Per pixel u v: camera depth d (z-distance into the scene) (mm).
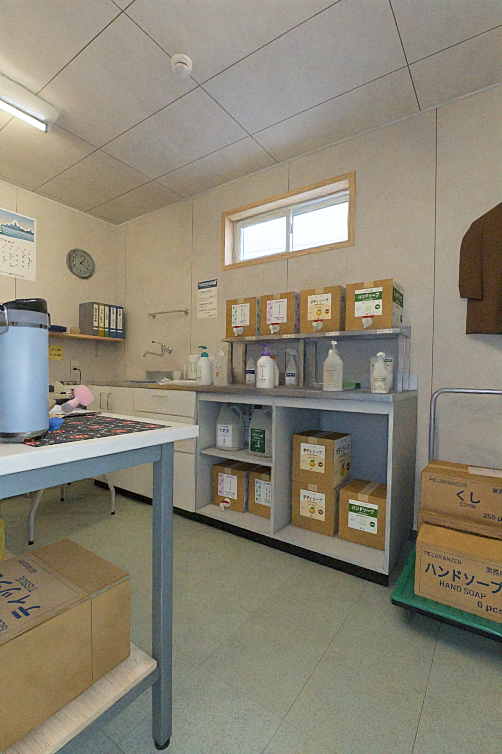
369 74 1661
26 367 591
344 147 2141
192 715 919
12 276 2739
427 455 1891
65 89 1776
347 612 1342
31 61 1606
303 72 1660
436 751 830
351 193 2111
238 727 888
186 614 1317
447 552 1188
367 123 1997
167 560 826
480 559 1131
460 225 1792
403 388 1945
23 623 646
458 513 1426
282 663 1096
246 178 2570
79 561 868
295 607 1368
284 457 1863
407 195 1937
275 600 1410
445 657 1122
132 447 688
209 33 1469
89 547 1806
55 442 605
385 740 858
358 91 1767
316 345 2231
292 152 2282
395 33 1449
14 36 1479
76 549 927
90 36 1484
